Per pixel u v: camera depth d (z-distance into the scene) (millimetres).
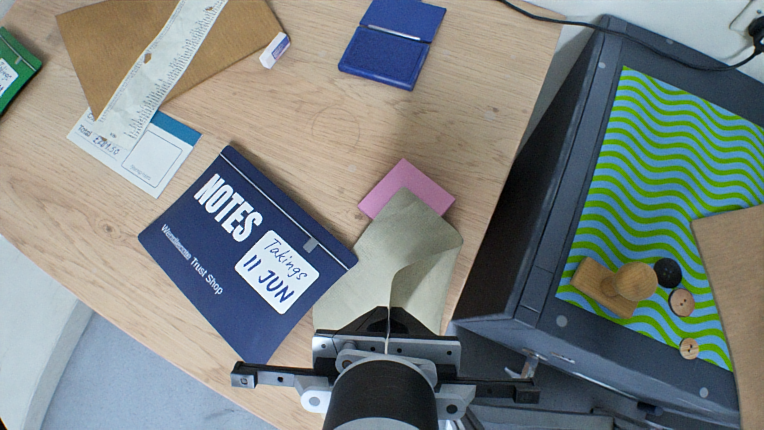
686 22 417
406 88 458
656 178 381
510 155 431
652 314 339
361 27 484
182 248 395
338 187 429
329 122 456
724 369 319
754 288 335
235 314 372
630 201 374
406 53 467
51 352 1000
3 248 774
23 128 484
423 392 178
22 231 433
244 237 392
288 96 470
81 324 1088
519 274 360
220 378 370
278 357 375
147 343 384
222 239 393
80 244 423
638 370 326
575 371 615
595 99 415
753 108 403
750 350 316
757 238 350
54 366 1023
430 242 394
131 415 1021
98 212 435
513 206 585
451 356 218
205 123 465
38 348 956
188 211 408
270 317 369
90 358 1077
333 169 436
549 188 386
